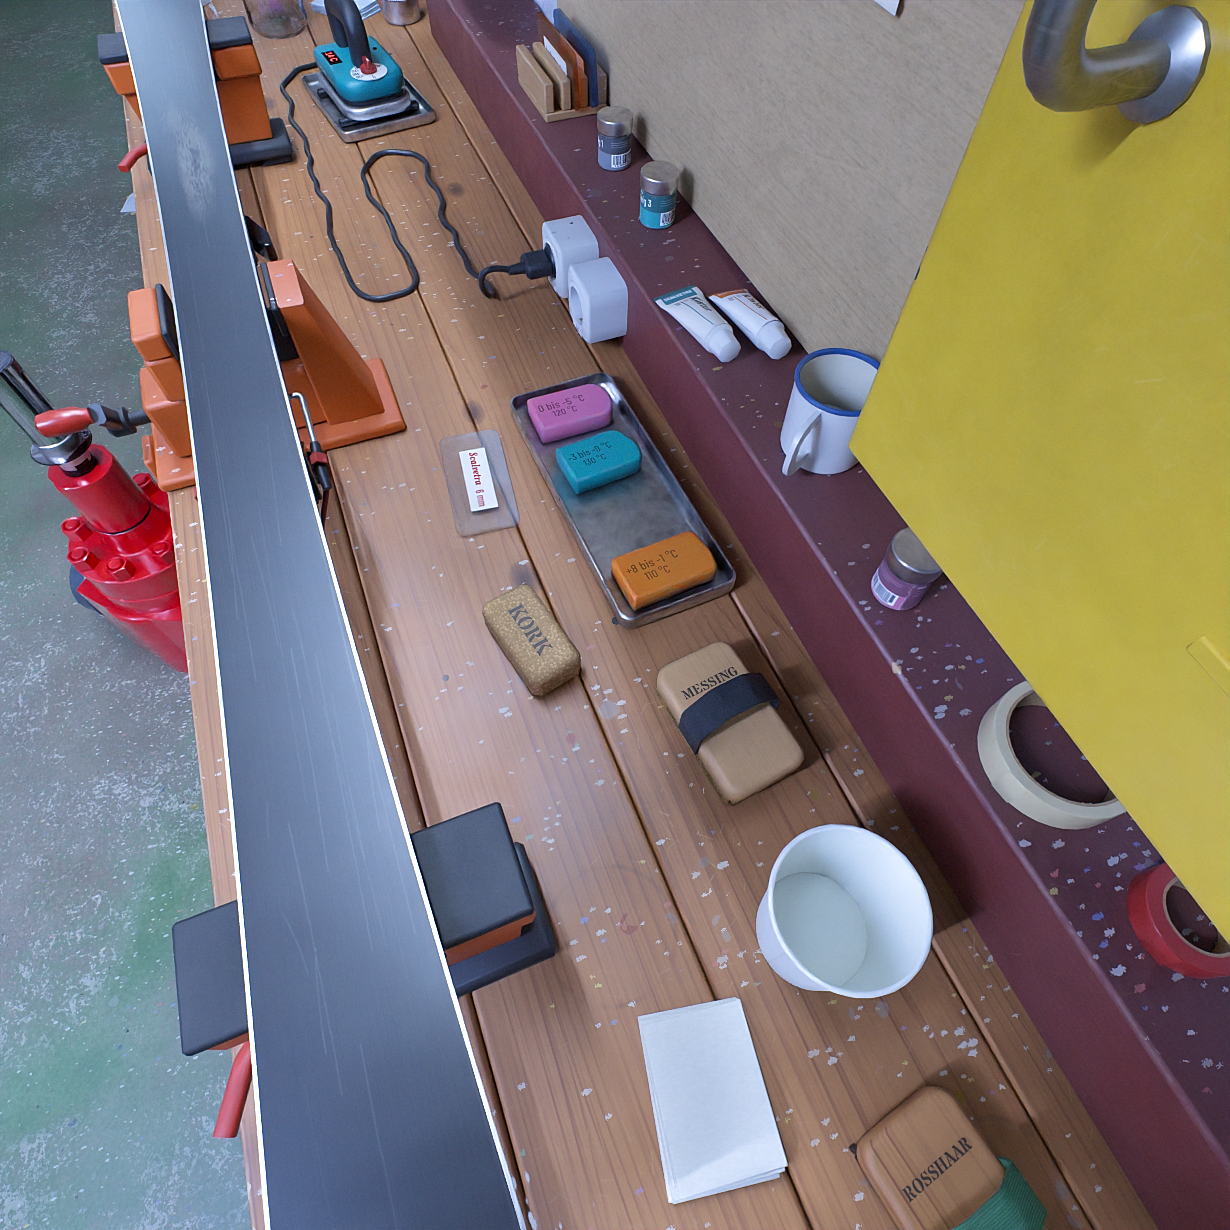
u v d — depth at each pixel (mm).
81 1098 1169
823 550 562
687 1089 455
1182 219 152
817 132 565
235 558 485
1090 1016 430
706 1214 435
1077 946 421
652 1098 462
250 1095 461
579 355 831
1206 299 152
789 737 554
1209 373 156
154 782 1438
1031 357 197
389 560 678
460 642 634
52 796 1420
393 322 854
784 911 516
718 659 588
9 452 1880
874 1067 476
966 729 487
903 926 459
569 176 832
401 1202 309
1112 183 162
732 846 548
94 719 1505
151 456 720
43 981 1254
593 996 494
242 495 513
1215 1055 392
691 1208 436
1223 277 148
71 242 2352
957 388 225
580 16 905
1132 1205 441
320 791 402
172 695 1536
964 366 220
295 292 639
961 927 521
